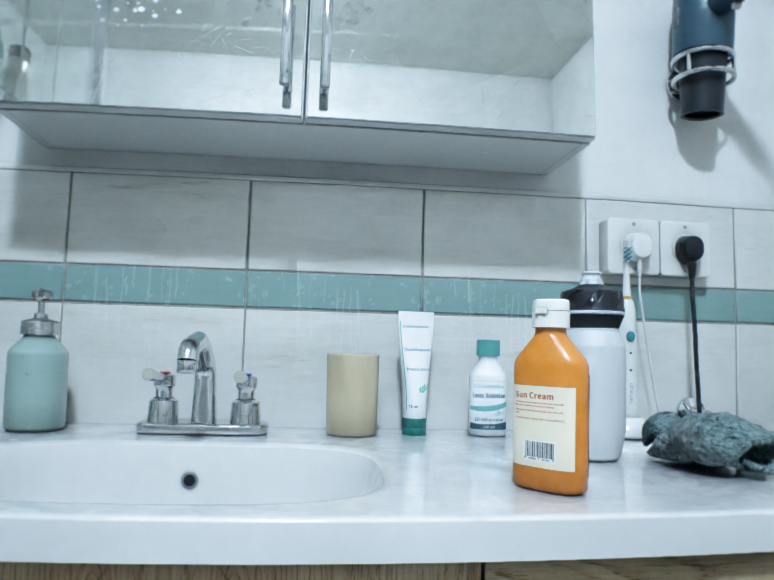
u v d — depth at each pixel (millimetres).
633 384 830
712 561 453
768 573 457
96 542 393
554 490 494
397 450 692
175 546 399
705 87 891
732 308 951
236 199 879
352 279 889
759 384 947
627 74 973
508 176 937
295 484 701
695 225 924
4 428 728
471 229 914
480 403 817
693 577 450
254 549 404
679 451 604
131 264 856
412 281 898
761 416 943
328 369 802
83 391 835
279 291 876
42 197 849
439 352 894
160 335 853
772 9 1015
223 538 402
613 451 641
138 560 395
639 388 924
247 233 878
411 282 898
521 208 925
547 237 926
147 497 687
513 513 437
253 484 702
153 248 861
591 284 670
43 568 401
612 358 643
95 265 852
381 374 883
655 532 435
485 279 912
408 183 908
